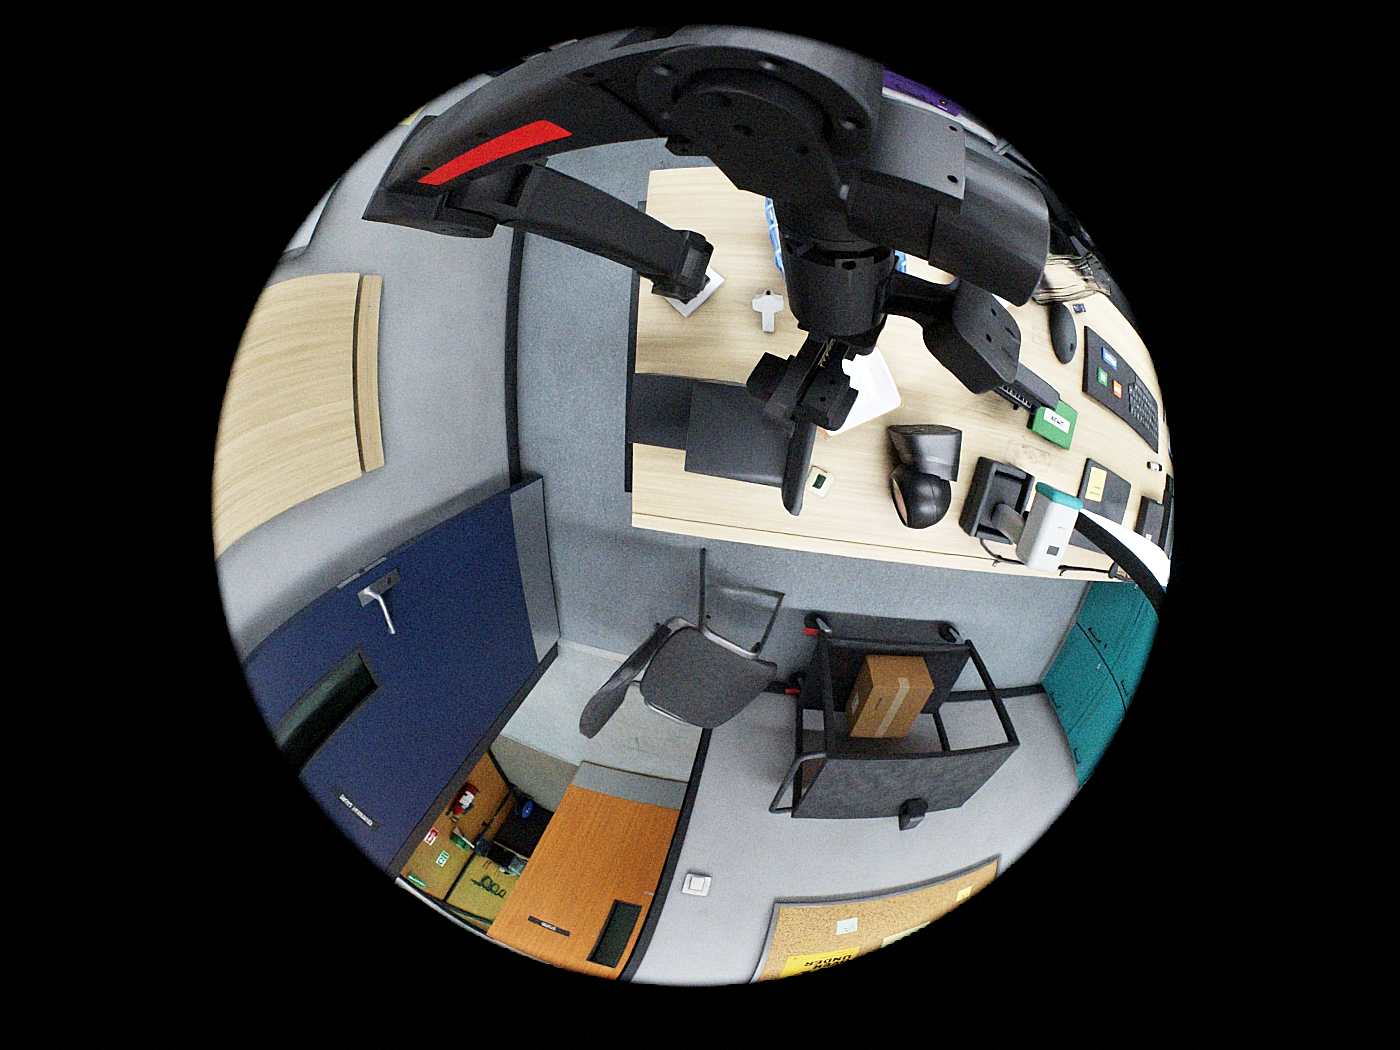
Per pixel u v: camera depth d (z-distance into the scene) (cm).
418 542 99.7
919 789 89.5
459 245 100.9
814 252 13.7
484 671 135.4
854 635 165.7
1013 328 12.7
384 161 44.2
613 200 25.2
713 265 47.8
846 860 86.7
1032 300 36.5
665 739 221.0
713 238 46.3
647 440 46.6
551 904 124.7
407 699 90.7
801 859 90.6
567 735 246.8
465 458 135.7
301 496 59.0
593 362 149.0
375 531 94.0
